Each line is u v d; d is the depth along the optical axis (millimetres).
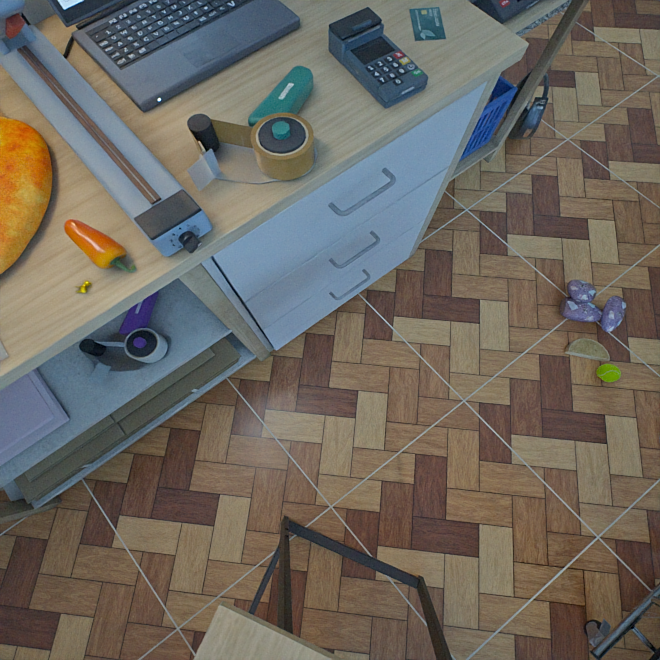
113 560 1248
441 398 1374
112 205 611
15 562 1253
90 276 576
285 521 1207
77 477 1202
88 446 1168
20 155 590
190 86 673
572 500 1269
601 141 1675
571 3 1056
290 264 838
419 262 1529
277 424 1361
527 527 1249
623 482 1281
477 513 1264
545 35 1860
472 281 1500
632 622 1081
